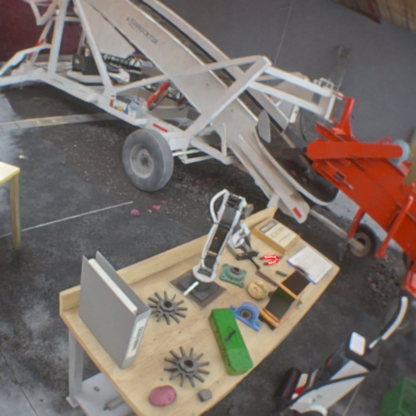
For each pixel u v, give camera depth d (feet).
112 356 3.145
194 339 3.613
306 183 11.248
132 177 12.431
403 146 7.040
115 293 2.729
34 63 23.073
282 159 11.592
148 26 12.965
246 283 4.649
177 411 2.764
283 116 12.870
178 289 4.236
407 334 8.018
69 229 9.607
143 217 10.984
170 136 12.073
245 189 14.537
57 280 7.794
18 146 13.824
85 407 4.682
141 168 12.370
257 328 3.846
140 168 12.413
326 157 9.160
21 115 17.572
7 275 7.491
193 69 11.331
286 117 12.924
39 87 24.336
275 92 9.994
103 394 4.986
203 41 14.594
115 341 2.984
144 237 10.061
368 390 6.035
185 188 13.369
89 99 15.625
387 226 8.116
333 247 11.970
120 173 13.371
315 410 5.182
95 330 3.293
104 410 4.640
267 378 6.379
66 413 4.951
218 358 3.422
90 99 15.668
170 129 13.009
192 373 3.111
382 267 11.497
